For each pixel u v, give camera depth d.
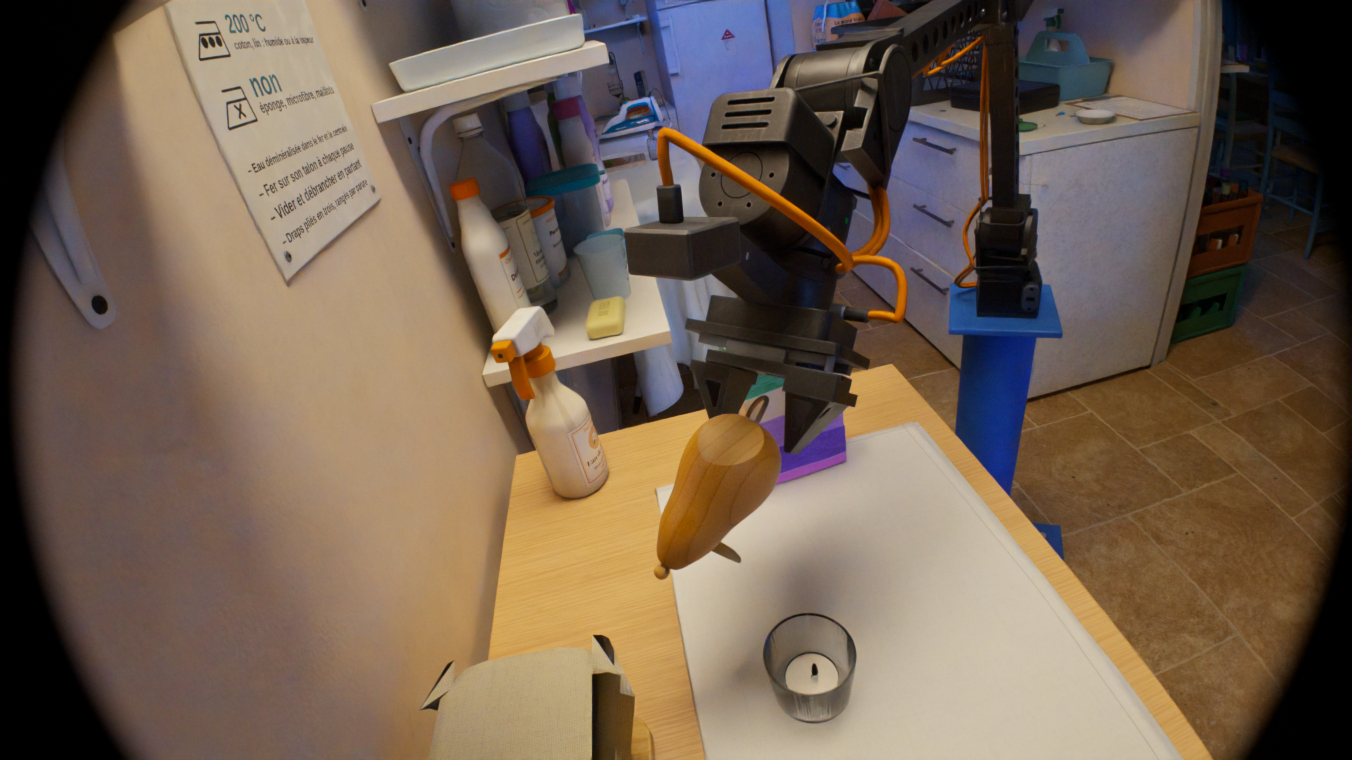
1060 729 0.355
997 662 0.404
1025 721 0.365
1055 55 1.821
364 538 0.380
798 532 0.545
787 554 0.526
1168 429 1.691
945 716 0.381
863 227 2.685
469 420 0.640
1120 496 1.531
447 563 0.498
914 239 2.232
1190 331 2.011
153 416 0.230
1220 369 1.857
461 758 0.307
